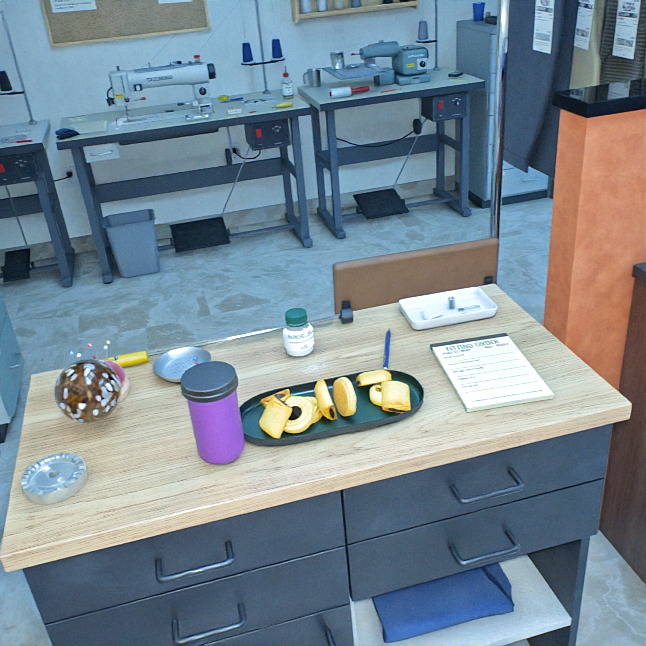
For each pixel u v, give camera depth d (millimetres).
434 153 4479
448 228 4059
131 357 1306
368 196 4256
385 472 1036
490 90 3909
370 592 1174
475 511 1155
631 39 1696
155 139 3603
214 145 4103
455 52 4223
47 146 3875
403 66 3831
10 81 3689
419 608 1377
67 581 1001
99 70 3773
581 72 1764
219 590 1084
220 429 1013
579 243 1575
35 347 3222
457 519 1149
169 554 1027
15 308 3589
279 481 1012
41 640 1856
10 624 1908
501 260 3636
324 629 1186
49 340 3269
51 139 3864
